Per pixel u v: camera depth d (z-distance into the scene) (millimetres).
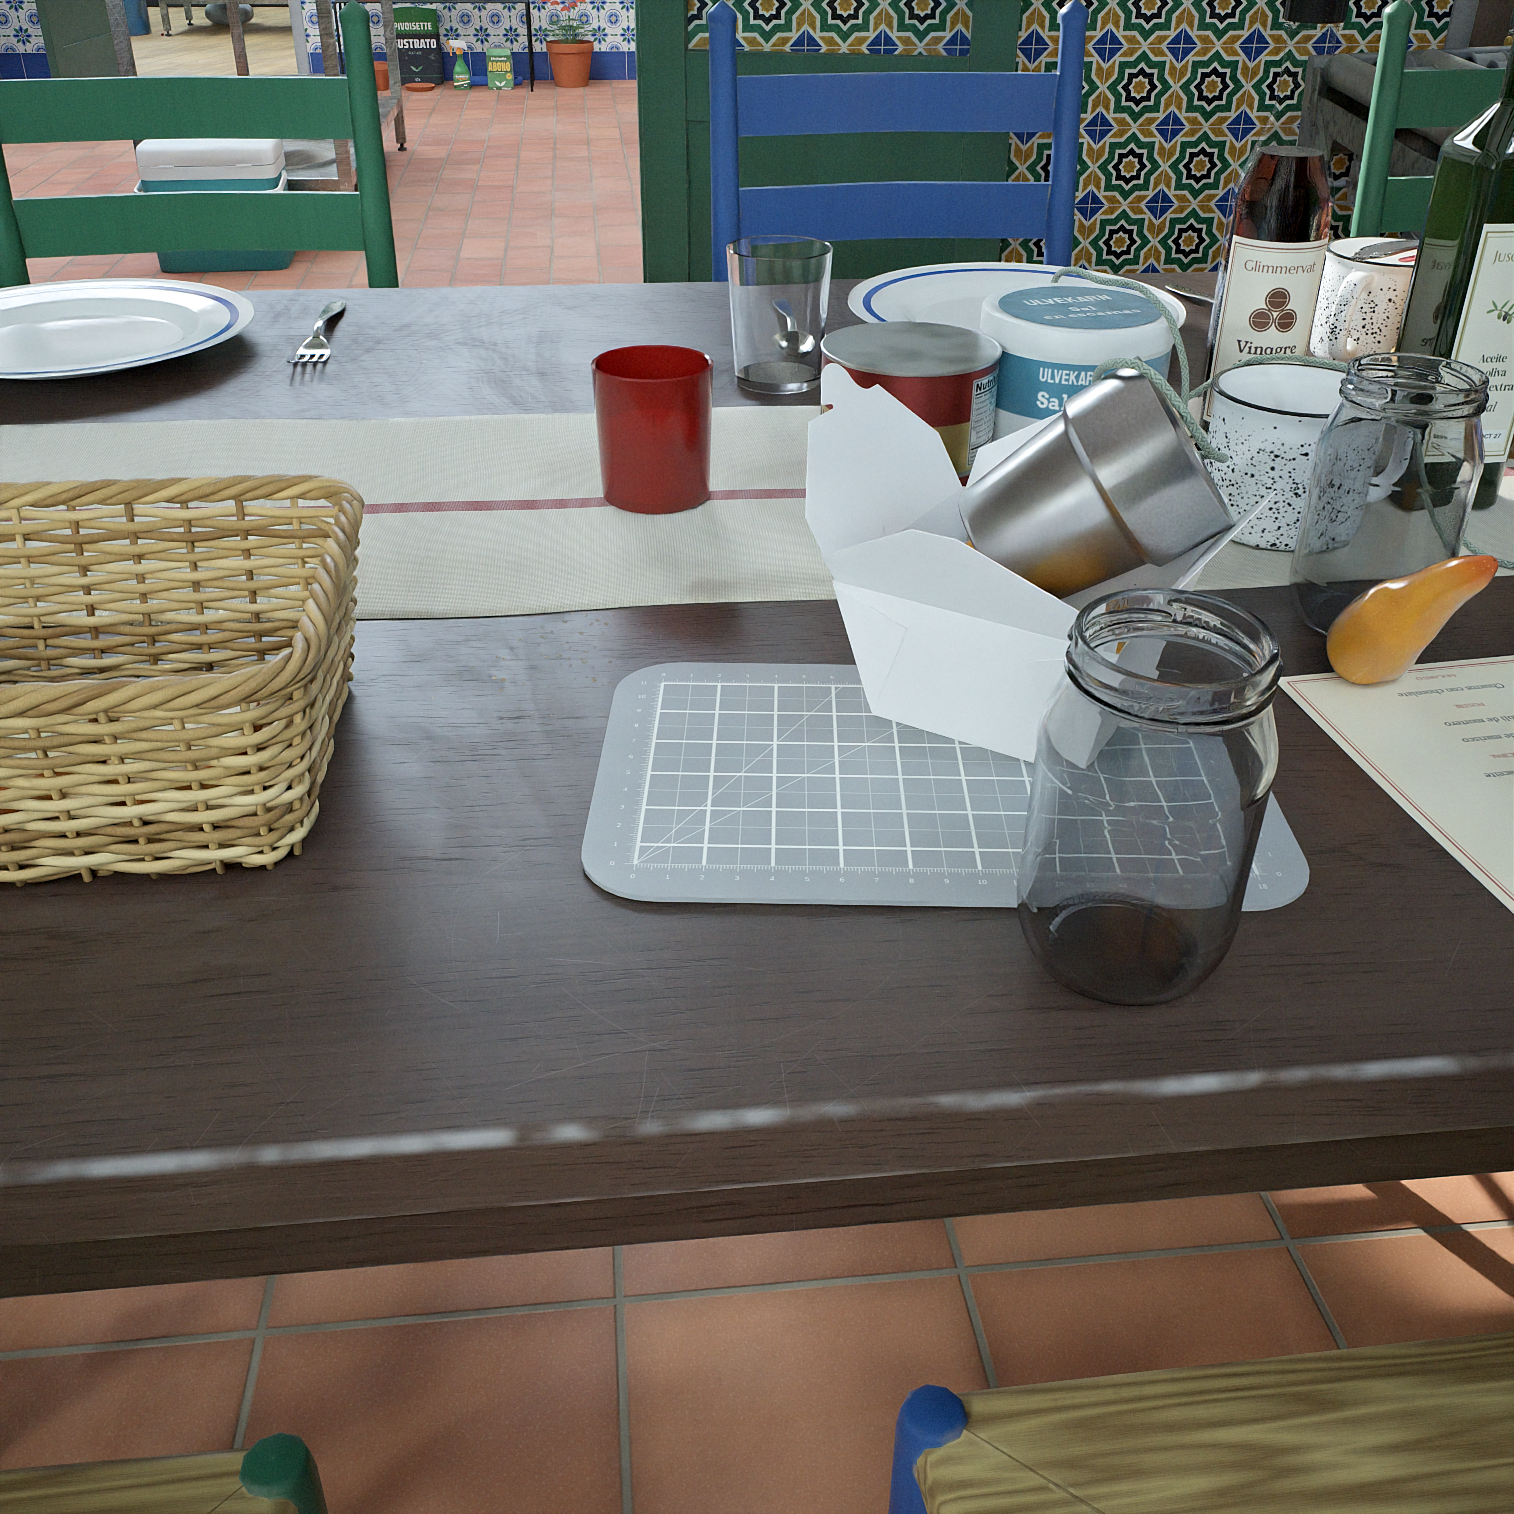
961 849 567
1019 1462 682
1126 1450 688
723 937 524
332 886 548
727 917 534
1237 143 3091
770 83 1527
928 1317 1288
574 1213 543
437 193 5340
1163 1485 674
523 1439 1187
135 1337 1264
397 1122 448
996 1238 1361
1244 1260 1343
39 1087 459
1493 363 817
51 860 535
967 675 610
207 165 4198
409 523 838
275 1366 1241
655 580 775
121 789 516
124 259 4469
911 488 675
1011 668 595
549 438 958
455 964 511
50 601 663
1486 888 553
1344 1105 477
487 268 4417
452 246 4651
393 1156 442
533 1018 488
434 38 7549
